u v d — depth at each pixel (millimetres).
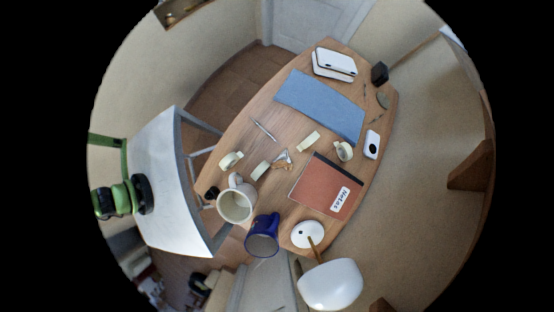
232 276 850
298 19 672
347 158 299
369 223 273
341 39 663
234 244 1011
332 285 97
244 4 439
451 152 110
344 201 331
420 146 228
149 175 226
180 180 256
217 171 301
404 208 196
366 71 390
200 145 1023
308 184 319
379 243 197
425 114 232
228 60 1023
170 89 614
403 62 453
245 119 318
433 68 171
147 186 207
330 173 329
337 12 443
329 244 332
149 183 222
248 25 764
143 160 222
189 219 247
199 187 290
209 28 468
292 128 333
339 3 338
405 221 172
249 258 1018
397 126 375
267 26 824
